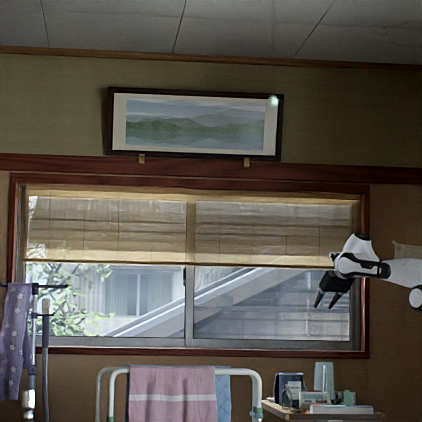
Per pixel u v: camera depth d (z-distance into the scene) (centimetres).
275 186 507.5
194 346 502.9
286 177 508.1
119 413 489.5
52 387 487.5
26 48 500.9
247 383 497.5
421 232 514.7
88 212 499.4
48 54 502.0
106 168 499.1
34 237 496.2
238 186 505.5
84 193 500.1
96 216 499.6
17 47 500.5
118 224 501.6
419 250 513.5
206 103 501.0
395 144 518.2
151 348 492.7
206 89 510.8
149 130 500.0
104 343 501.4
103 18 453.0
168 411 363.5
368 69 519.2
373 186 514.6
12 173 494.4
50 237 497.0
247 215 507.5
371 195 514.0
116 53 505.4
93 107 503.9
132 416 361.9
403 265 381.6
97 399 371.0
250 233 507.4
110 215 500.8
